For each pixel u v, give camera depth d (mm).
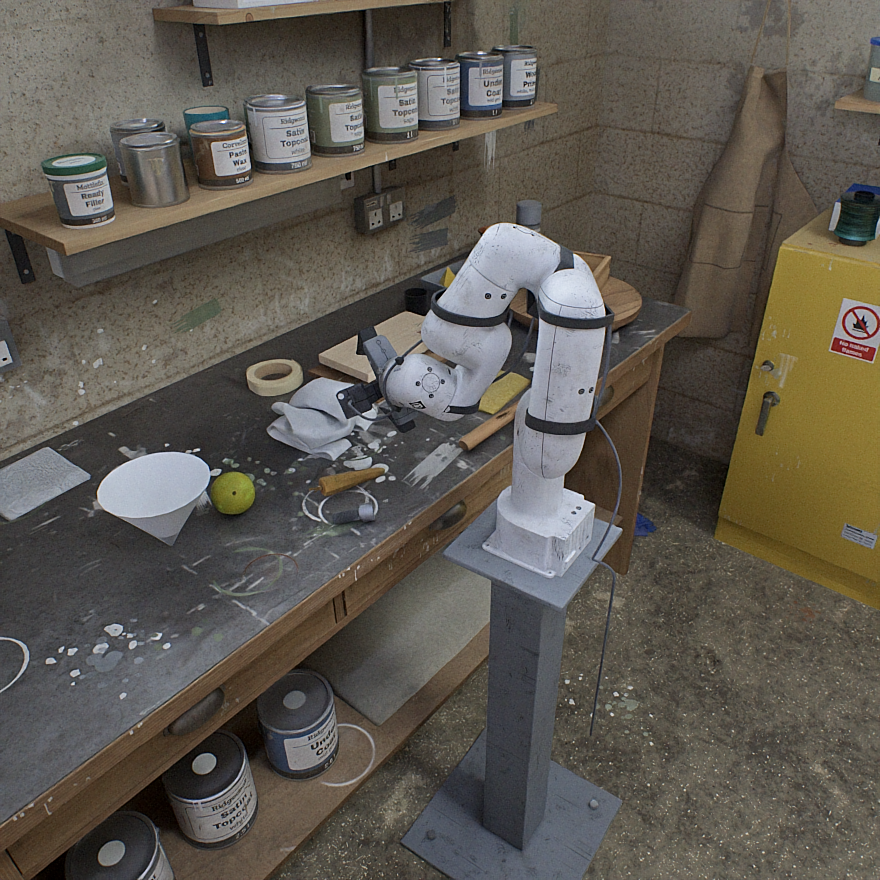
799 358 2051
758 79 2159
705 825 1706
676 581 2354
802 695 1994
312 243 1805
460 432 1459
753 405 2197
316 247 1819
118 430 1480
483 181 2227
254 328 1759
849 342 1947
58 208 1119
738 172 2274
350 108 1424
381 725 1685
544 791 1651
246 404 1556
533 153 2371
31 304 1347
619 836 1689
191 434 1465
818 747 1865
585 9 2321
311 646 1251
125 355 1527
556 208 2585
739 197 2301
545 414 970
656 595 2306
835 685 2018
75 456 1408
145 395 1595
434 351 1044
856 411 2012
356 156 1468
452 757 1861
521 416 1082
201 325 1643
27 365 1379
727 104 2316
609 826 1700
